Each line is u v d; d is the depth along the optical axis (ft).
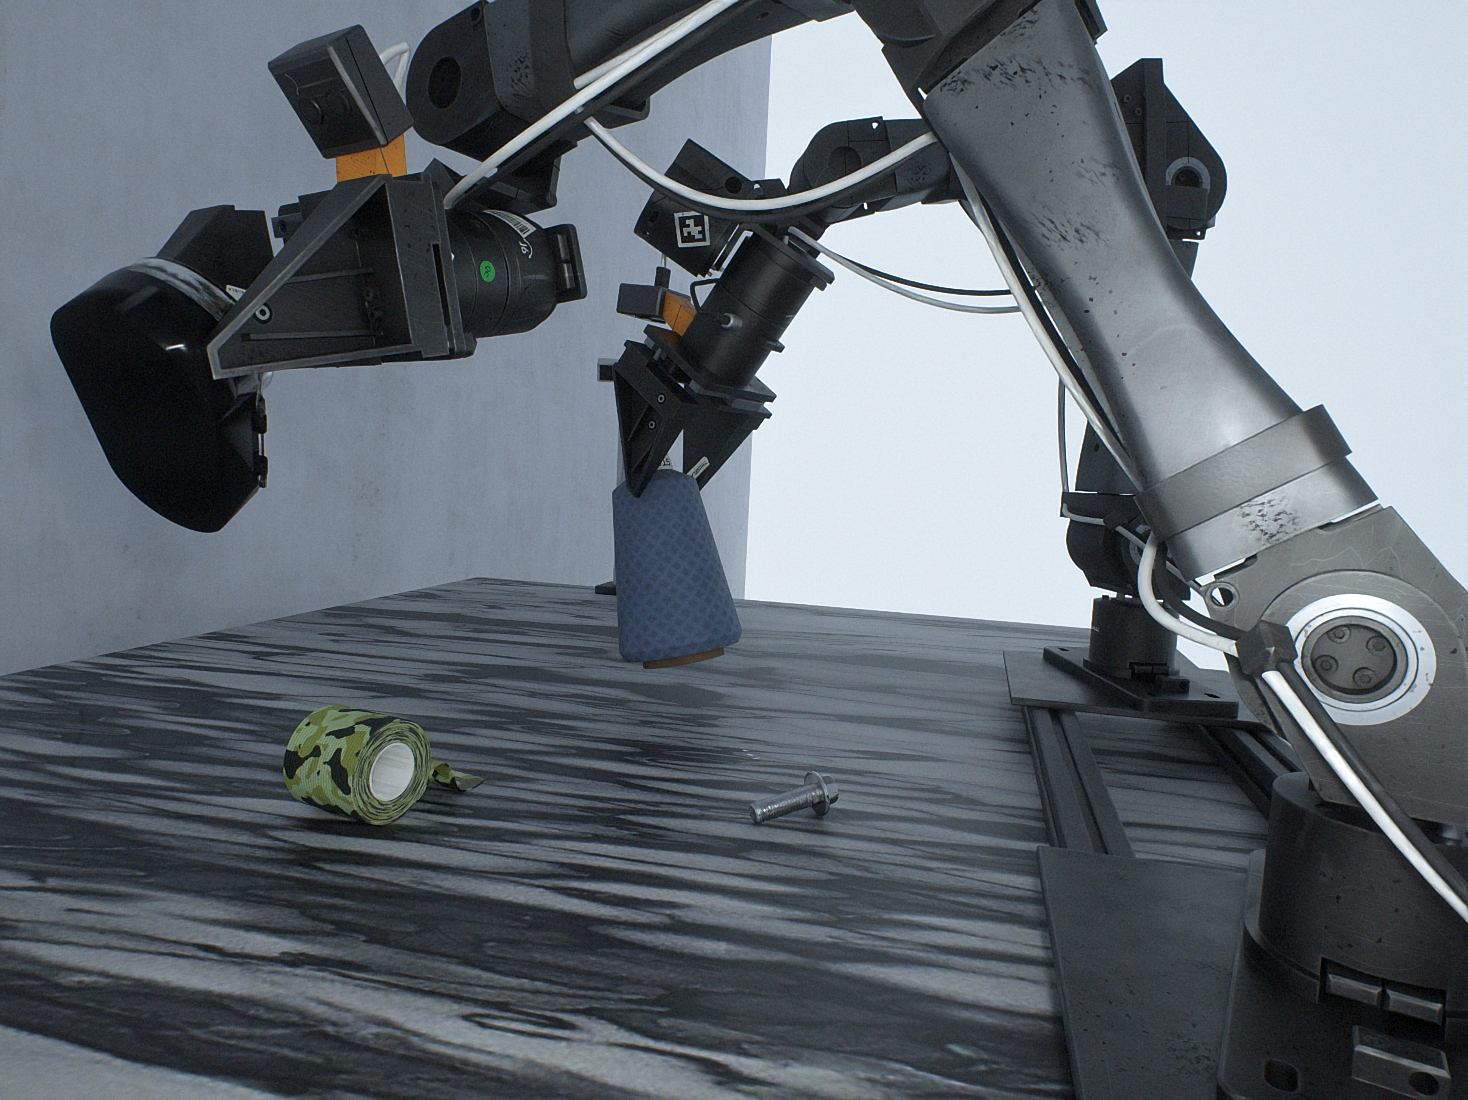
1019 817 1.777
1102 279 0.983
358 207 1.118
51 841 1.478
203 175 3.723
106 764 1.833
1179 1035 0.897
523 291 1.506
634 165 1.367
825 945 1.268
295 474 4.376
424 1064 0.984
